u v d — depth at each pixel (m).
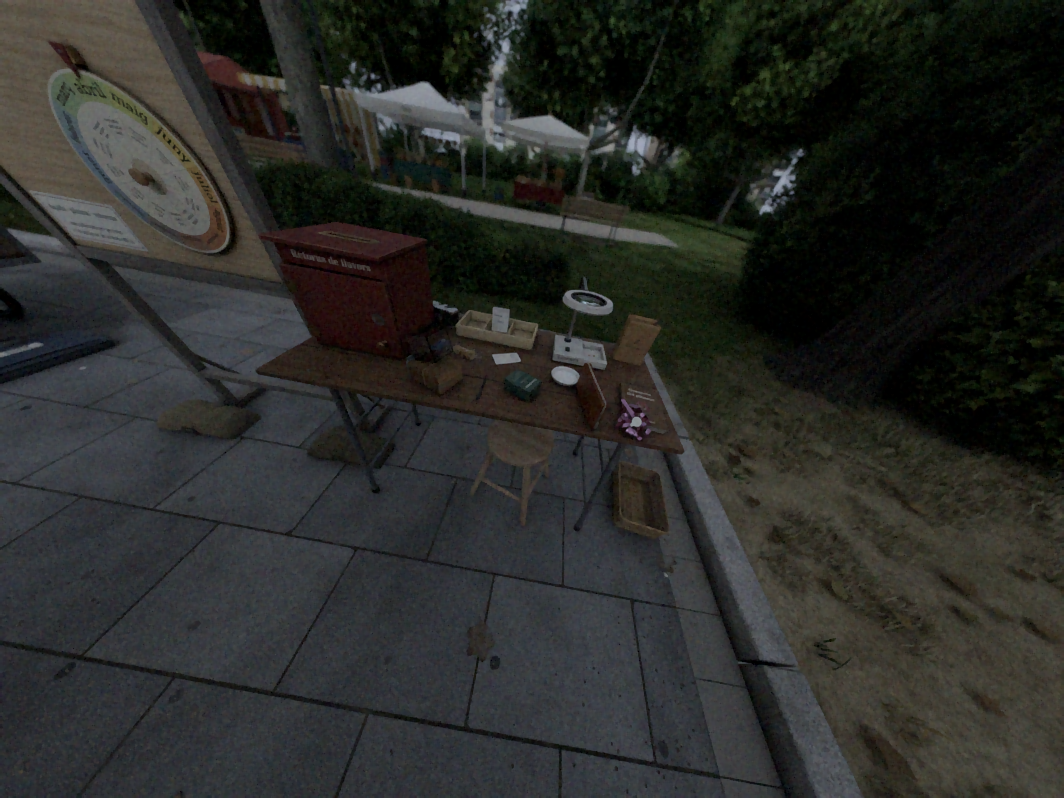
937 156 1.795
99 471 1.102
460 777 0.674
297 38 2.862
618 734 0.766
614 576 1.083
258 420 1.404
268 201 2.590
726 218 19.774
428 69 14.191
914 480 1.463
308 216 2.570
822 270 2.327
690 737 0.782
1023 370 1.446
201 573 0.903
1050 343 1.298
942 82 2.022
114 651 0.747
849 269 2.377
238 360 1.745
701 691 0.859
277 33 2.785
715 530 1.187
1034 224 1.290
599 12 9.391
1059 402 1.407
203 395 1.482
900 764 0.708
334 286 0.633
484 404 0.676
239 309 2.228
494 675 0.820
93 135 0.638
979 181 1.690
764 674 0.841
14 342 1.577
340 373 0.686
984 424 1.534
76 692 0.687
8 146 0.692
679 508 1.373
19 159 0.710
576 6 10.059
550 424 0.656
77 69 0.559
